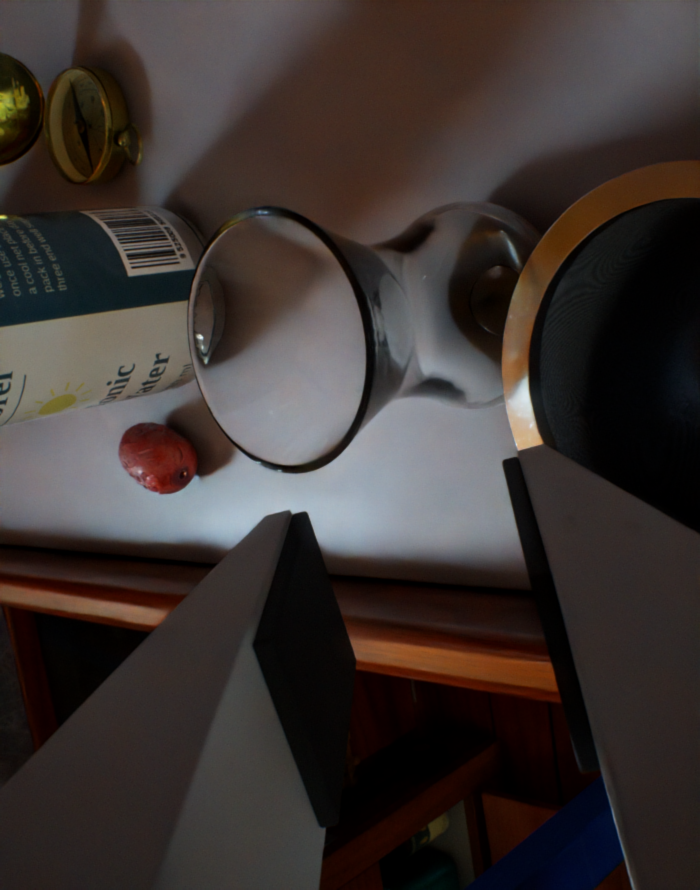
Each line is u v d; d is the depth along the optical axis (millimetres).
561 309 226
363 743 1486
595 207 204
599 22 256
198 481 409
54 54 420
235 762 81
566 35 263
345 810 1414
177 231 357
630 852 53
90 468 463
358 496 349
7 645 999
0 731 990
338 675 116
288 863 87
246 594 101
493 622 288
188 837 67
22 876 65
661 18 244
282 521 120
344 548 359
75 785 74
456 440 316
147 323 340
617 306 242
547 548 91
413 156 305
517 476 113
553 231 212
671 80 246
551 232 212
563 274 217
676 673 66
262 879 79
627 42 252
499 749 1560
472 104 287
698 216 226
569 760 1482
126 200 405
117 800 71
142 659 93
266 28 335
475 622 291
